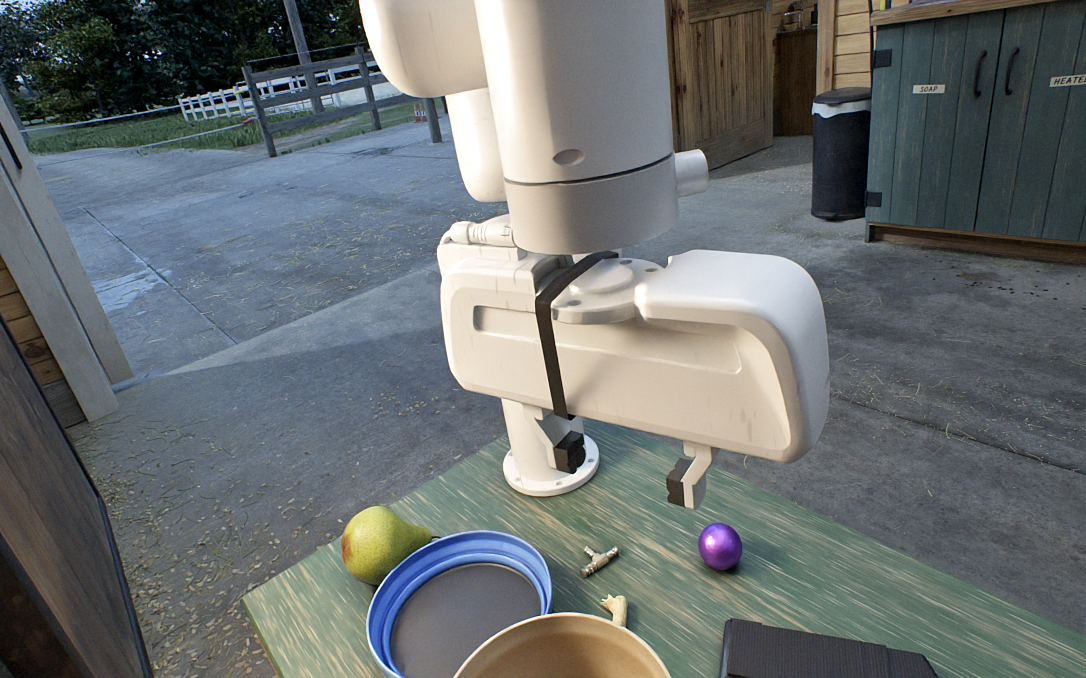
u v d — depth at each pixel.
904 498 1.416
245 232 5.285
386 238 4.291
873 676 0.479
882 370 1.888
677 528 0.677
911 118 2.467
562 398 0.315
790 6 4.973
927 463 1.503
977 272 2.364
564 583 0.635
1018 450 1.491
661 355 0.277
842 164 3.014
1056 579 1.174
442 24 0.280
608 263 0.318
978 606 0.535
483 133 0.638
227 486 1.912
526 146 0.245
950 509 1.365
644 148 0.243
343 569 0.704
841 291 2.413
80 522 1.326
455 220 4.416
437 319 2.837
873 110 2.563
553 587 0.633
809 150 4.560
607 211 0.246
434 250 3.833
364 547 0.636
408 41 0.282
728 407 0.265
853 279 2.491
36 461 1.166
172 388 2.640
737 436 0.268
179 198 7.877
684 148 4.251
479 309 0.331
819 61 3.209
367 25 0.290
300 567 0.717
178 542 1.705
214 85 43.572
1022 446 1.501
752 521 0.667
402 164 7.199
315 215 5.419
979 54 2.230
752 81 4.543
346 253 4.118
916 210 2.578
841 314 2.248
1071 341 1.858
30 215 2.400
